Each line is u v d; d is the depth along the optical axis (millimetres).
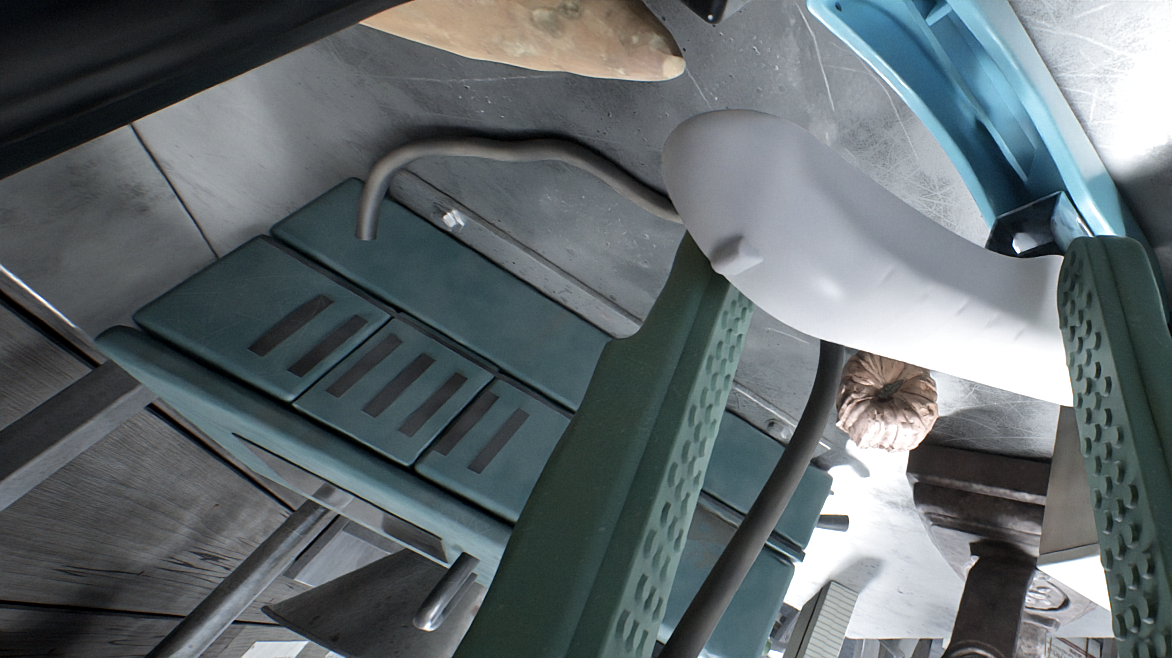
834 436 325
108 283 394
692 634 130
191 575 851
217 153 333
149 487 643
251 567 749
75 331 398
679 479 72
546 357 296
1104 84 143
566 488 66
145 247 401
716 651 278
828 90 170
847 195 77
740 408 330
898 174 183
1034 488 263
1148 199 160
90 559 632
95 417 410
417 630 598
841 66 163
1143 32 132
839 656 5307
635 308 298
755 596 298
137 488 627
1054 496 183
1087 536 160
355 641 565
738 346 97
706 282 89
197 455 683
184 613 908
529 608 58
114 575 688
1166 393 78
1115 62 138
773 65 170
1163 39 132
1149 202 161
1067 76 144
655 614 69
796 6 155
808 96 174
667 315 84
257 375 237
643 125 205
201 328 234
